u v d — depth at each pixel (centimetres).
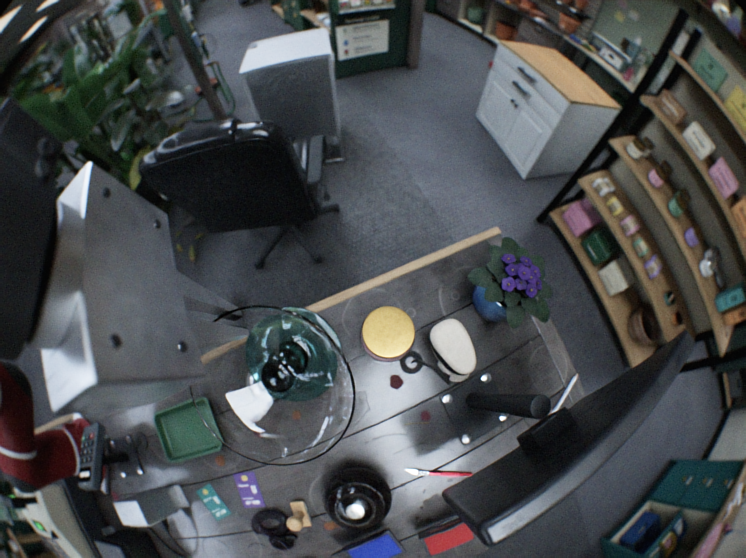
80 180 8.6
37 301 5.5
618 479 115.2
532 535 109.4
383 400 55.2
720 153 48.8
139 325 10.2
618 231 115.2
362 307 61.4
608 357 144.1
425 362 57.6
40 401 123.3
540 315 48.3
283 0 241.2
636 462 117.3
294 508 45.8
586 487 116.8
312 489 48.8
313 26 246.4
